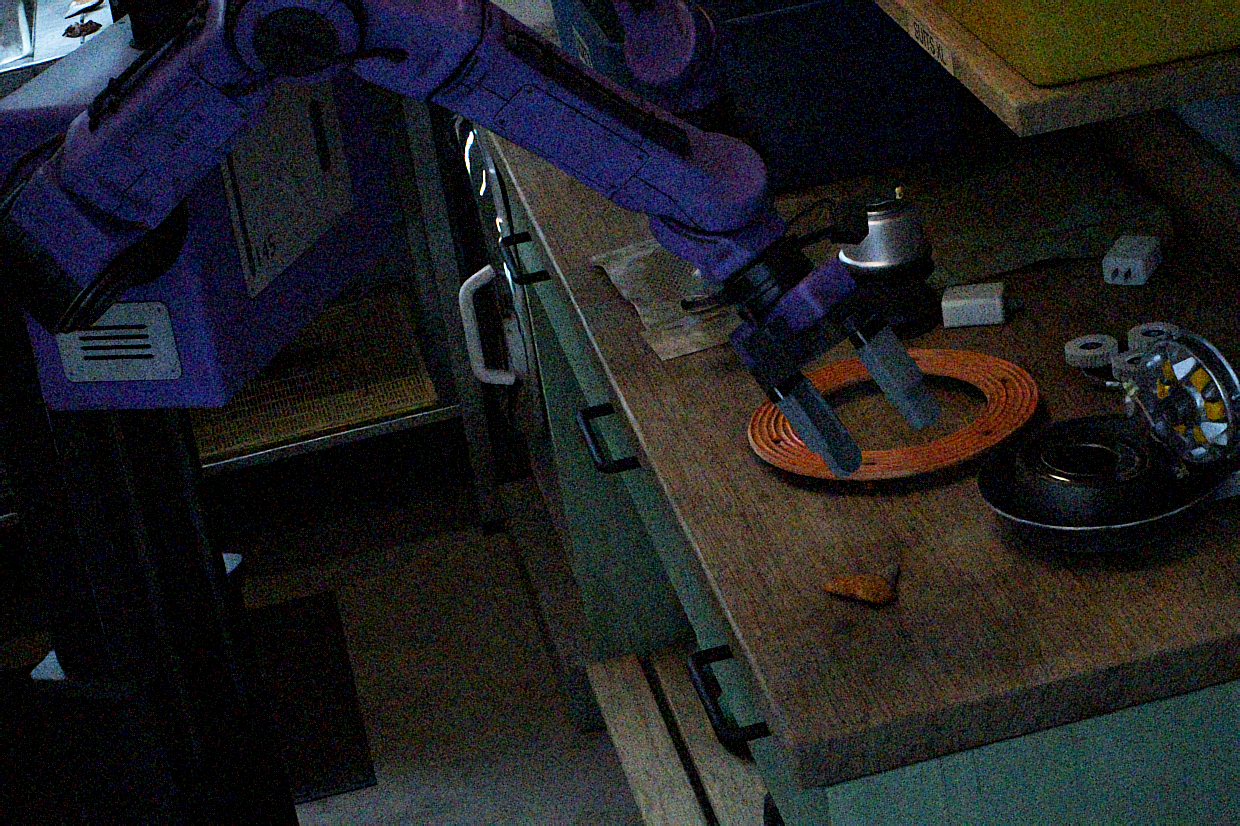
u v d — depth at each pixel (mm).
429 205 4319
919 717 2101
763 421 2537
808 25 3019
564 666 3933
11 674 4353
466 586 4412
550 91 1964
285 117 2262
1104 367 2559
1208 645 2140
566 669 3925
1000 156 3117
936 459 2423
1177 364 2281
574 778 3865
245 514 4759
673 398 2658
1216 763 2184
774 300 2064
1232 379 2249
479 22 1926
